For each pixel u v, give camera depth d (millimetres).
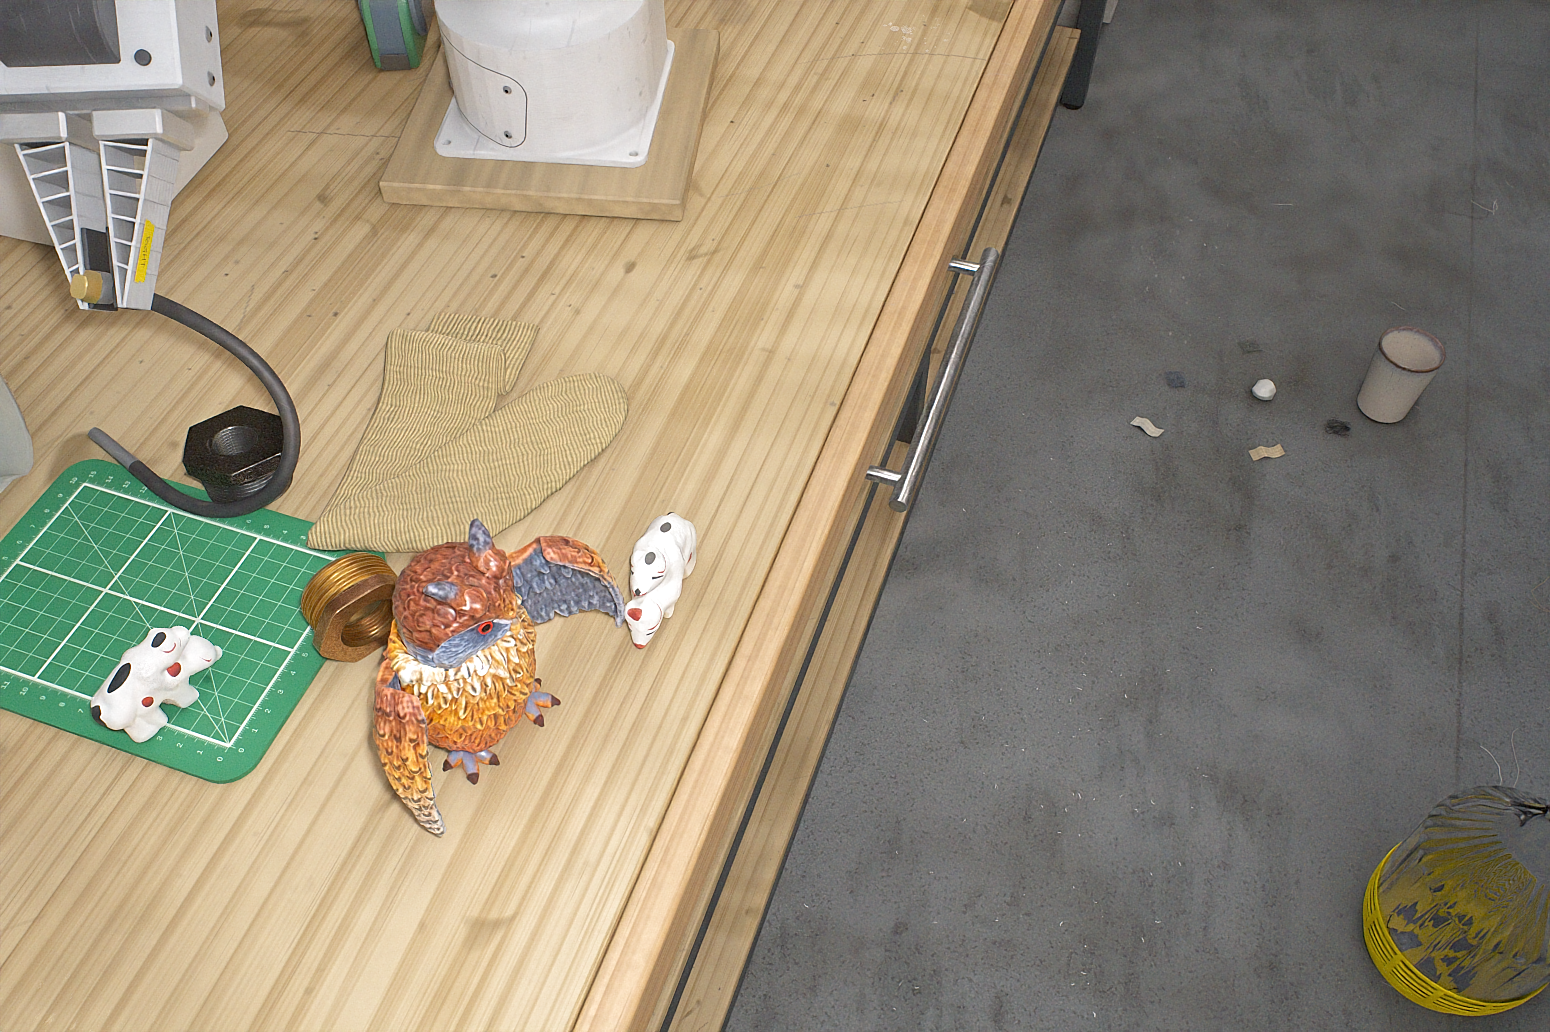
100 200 534
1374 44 2461
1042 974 1384
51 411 671
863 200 775
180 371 689
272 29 889
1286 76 2398
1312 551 1728
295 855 522
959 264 898
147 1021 482
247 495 619
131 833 528
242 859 521
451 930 503
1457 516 1764
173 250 748
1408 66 2417
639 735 555
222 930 503
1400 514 1766
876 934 1411
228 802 536
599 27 727
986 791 1515
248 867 519
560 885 514
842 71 857
